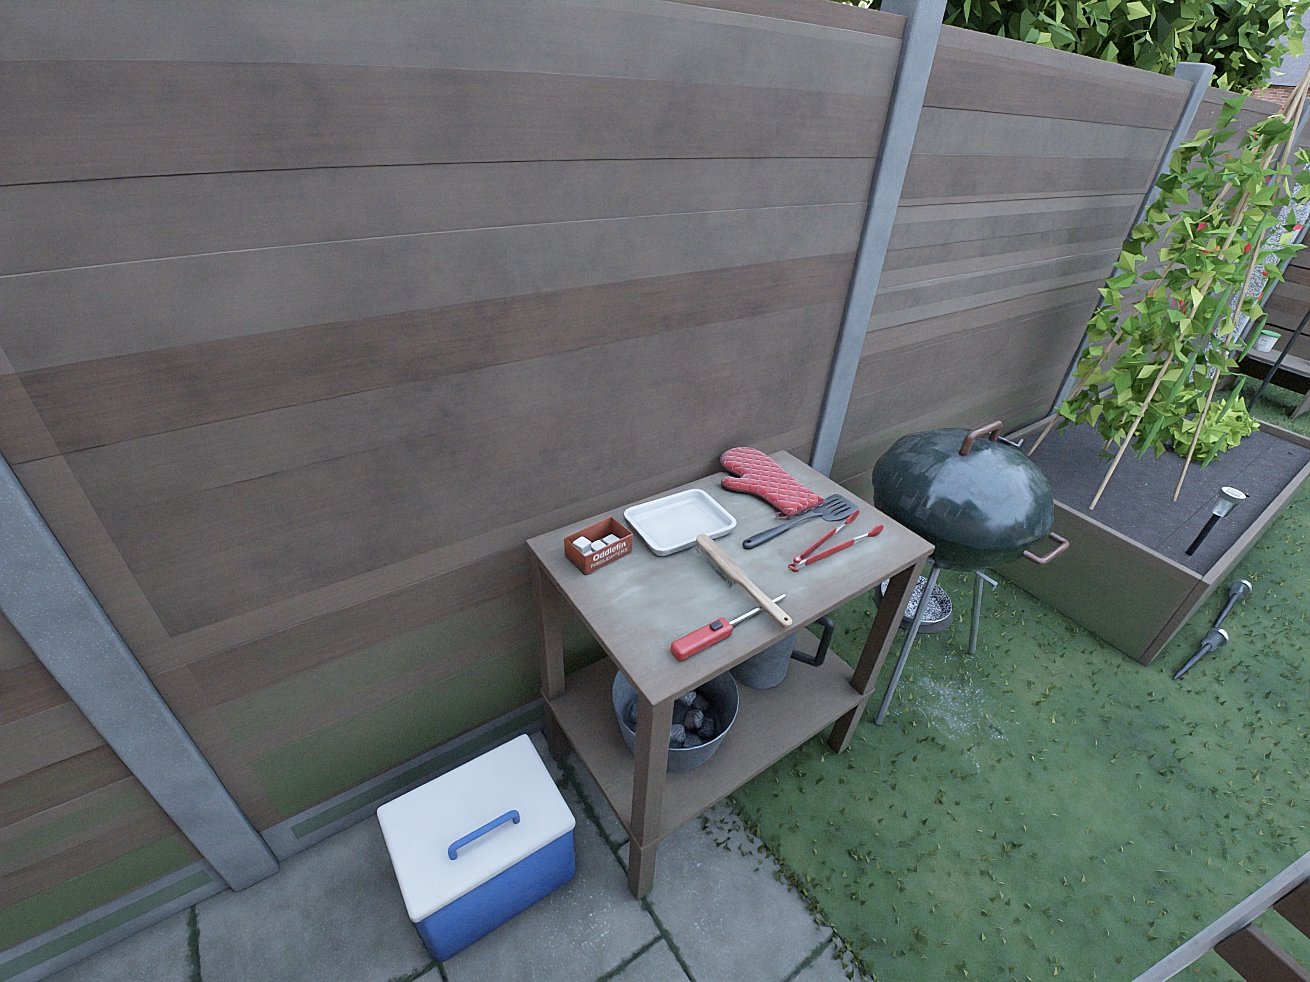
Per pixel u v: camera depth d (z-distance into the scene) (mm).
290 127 748
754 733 1465
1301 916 724
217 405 858
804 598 1153
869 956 1319
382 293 912
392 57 771
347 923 1317
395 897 1368
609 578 1173
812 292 1462
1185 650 2129
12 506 759
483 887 1194
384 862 1430
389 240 881
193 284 771
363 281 888
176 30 644
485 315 1024
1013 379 2411
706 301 1287
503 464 1202
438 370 1025
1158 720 1873
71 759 990
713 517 1350
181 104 678
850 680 1612
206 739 1124
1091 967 1308
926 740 1778
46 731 940
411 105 811
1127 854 1521
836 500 1435
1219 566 1901
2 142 609
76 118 633
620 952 1304
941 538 1494
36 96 607
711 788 1344
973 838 1547
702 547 1201
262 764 1230
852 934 1354
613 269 1120
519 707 1631
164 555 918
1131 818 1602
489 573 1324
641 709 999
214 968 1227
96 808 1058
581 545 1183
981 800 1635
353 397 966
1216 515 1912
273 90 720
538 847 1239
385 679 1310
